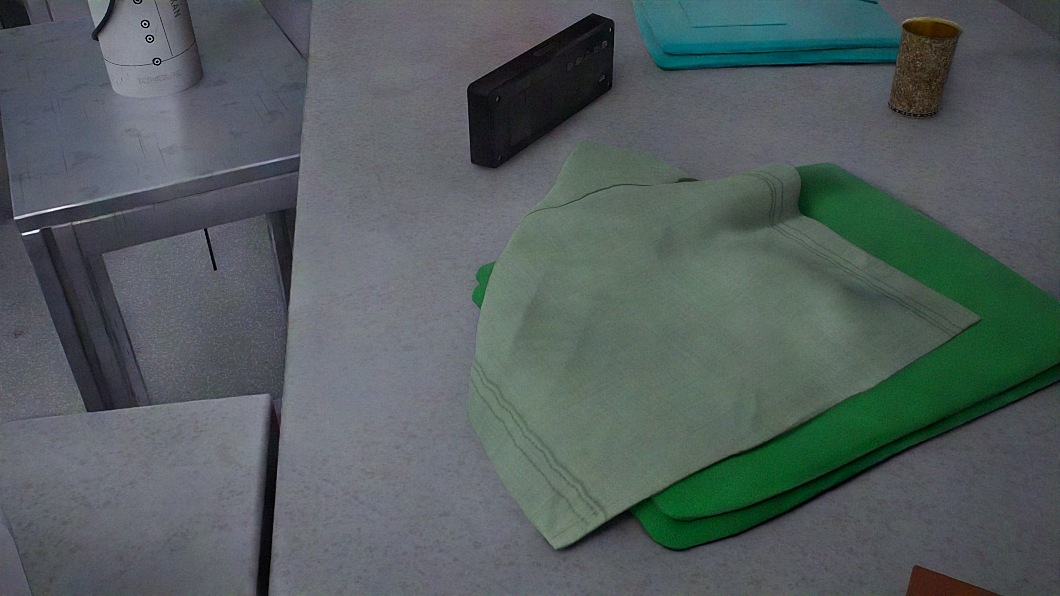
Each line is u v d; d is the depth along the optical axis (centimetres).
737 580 40.1
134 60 97.4
